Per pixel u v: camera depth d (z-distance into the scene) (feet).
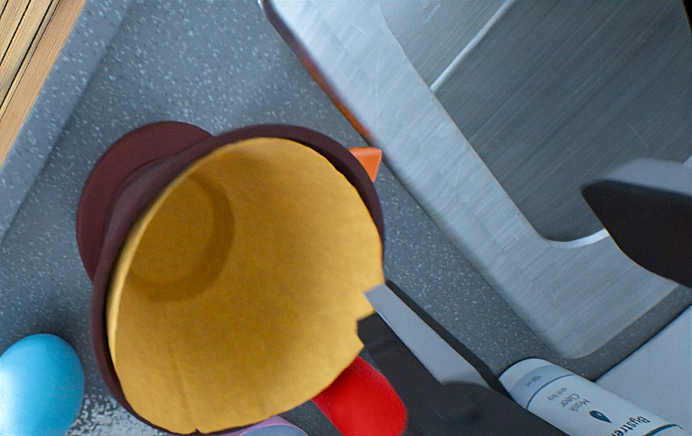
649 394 1.003
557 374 0.954
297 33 0.605
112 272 0.407
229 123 0.658
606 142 0.948
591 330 0.990
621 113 0.951
